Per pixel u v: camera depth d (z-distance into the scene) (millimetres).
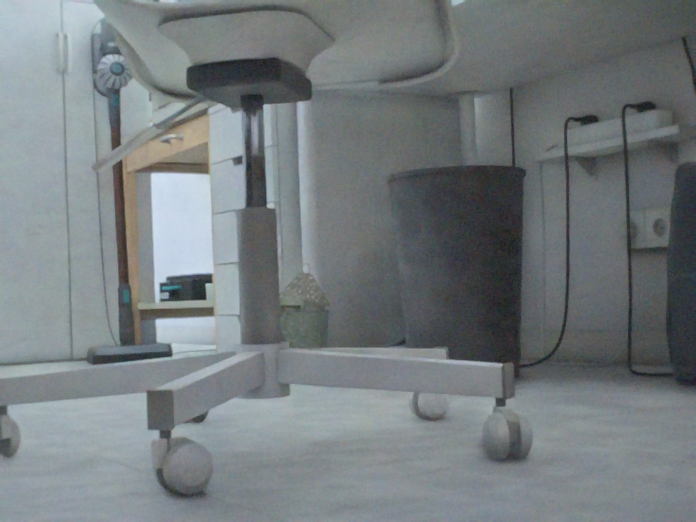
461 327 1981
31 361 3301
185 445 942
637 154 2298
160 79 1494
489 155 2735
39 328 3320
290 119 2486
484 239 1980
